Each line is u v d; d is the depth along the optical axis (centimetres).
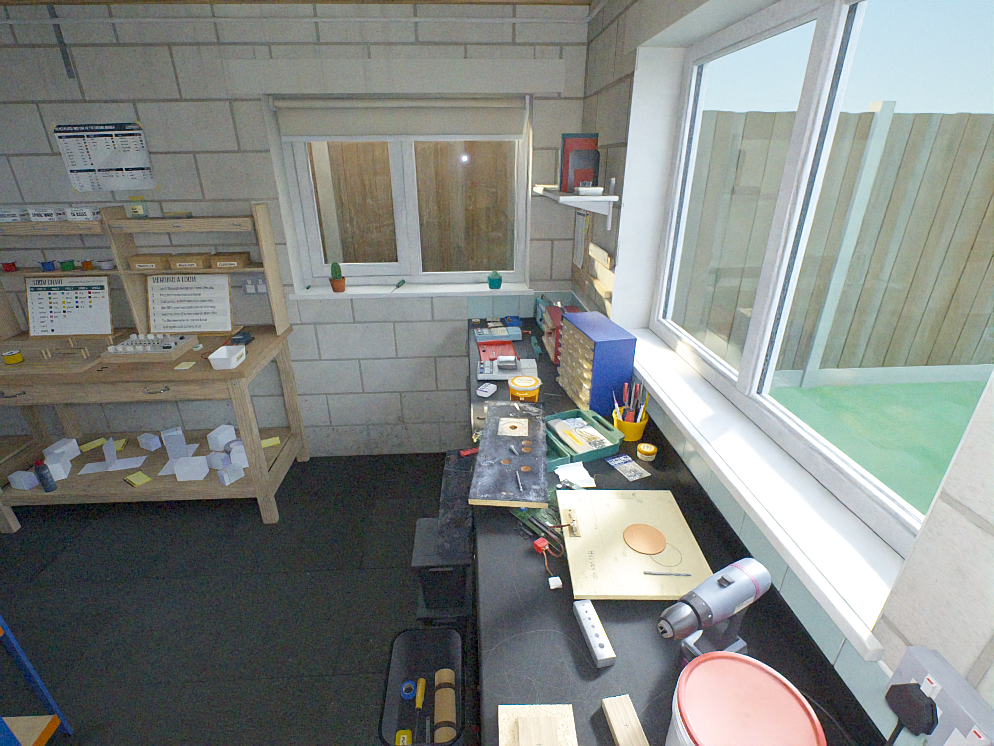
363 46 216.3
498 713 77.4
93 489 238.5
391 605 201.7
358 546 232.9
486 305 268.6
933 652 60.3
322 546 233.0
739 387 134.3
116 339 241.8
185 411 286.0
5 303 249.2
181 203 238.9
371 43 216.0
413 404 292.5
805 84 104.6
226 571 218.8
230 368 209.6
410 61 219.4
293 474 286.9
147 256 235.0
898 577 66.3
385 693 146.4
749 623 92.1
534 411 159.8
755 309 125.7
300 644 185.4
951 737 55.1
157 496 238.7
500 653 87.0
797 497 99.5
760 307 123.6
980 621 55.4
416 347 277.4
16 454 291.8
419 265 275.8
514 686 81.4
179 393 215.2
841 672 76.2
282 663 178.3
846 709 74.5
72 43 209.5
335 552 229.4
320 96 234.0
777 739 61.1
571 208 250.4
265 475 236.4
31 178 230.4
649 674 83.1
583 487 131.2
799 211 110.8
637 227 183.4
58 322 246.9
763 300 122.2
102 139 225.2
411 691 168.1
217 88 219.6
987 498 54.4
